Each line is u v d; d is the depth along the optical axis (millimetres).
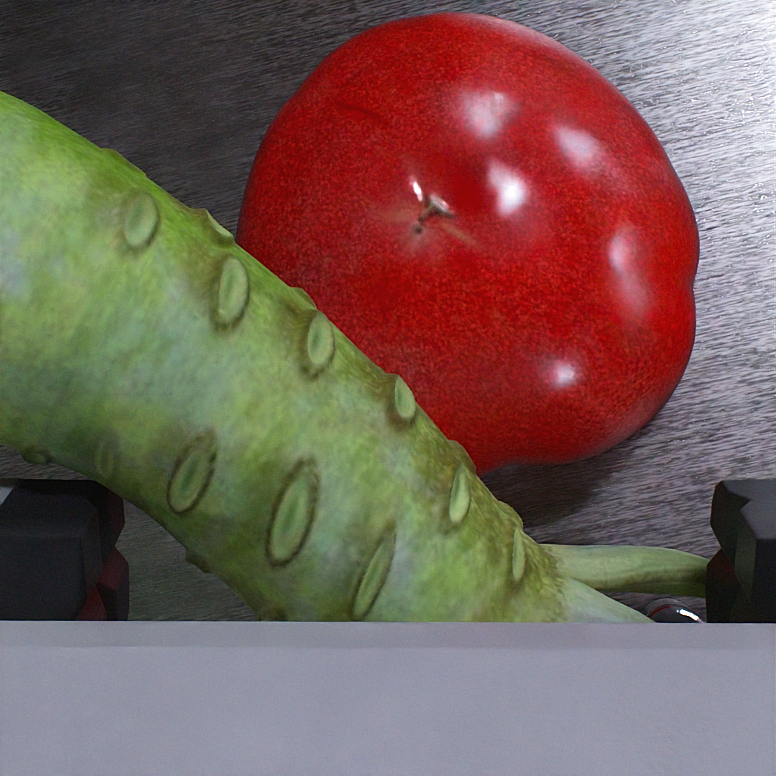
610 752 72
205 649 83
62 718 76
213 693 78
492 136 224
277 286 126
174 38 296
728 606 133
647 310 227
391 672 80
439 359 225
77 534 122
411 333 224
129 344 115
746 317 269
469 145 224
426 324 223
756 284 270
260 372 119
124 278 115
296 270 230
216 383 118
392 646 83
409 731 74
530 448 234
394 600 122
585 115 229
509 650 82
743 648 82
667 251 230
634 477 270
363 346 227
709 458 268
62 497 130
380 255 224
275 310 123
